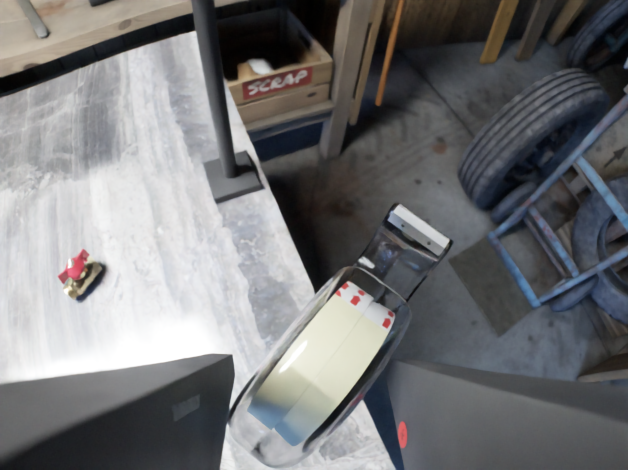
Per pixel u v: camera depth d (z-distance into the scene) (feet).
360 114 5.680
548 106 3.117
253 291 1.257
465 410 0.181
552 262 4.759
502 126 3.459
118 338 1.132
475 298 4.405
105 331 1.136
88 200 1.362
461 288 4.475
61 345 1.087
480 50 7.044
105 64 1.764
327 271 4.445
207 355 0.307
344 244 4.625
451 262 4.608
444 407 0.210
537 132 3.226
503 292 4.468
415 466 0.242
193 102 1.641
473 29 6.781
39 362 1.044
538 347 4.164
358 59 3.659
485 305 4.370
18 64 2.010
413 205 4.976
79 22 2.150
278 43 4.634
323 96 4.095
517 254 4.768
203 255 1.301
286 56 4.504
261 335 1.191
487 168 3.782
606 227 4.237
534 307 4.338
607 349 4.178
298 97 3.939
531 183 4.349
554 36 7.567
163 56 1.802
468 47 7.030
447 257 4.658
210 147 1.523
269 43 4.576
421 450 0.236
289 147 5.255
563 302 3.925
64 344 1.091
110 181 1.411
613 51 6.308
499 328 4.240
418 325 4.220
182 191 1.414
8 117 1.552
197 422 0.200
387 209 4.911
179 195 1.405
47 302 1.150
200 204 1.394
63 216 1.318
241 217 1.382
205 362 0.254
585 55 6.455
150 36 4.293
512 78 6.703
